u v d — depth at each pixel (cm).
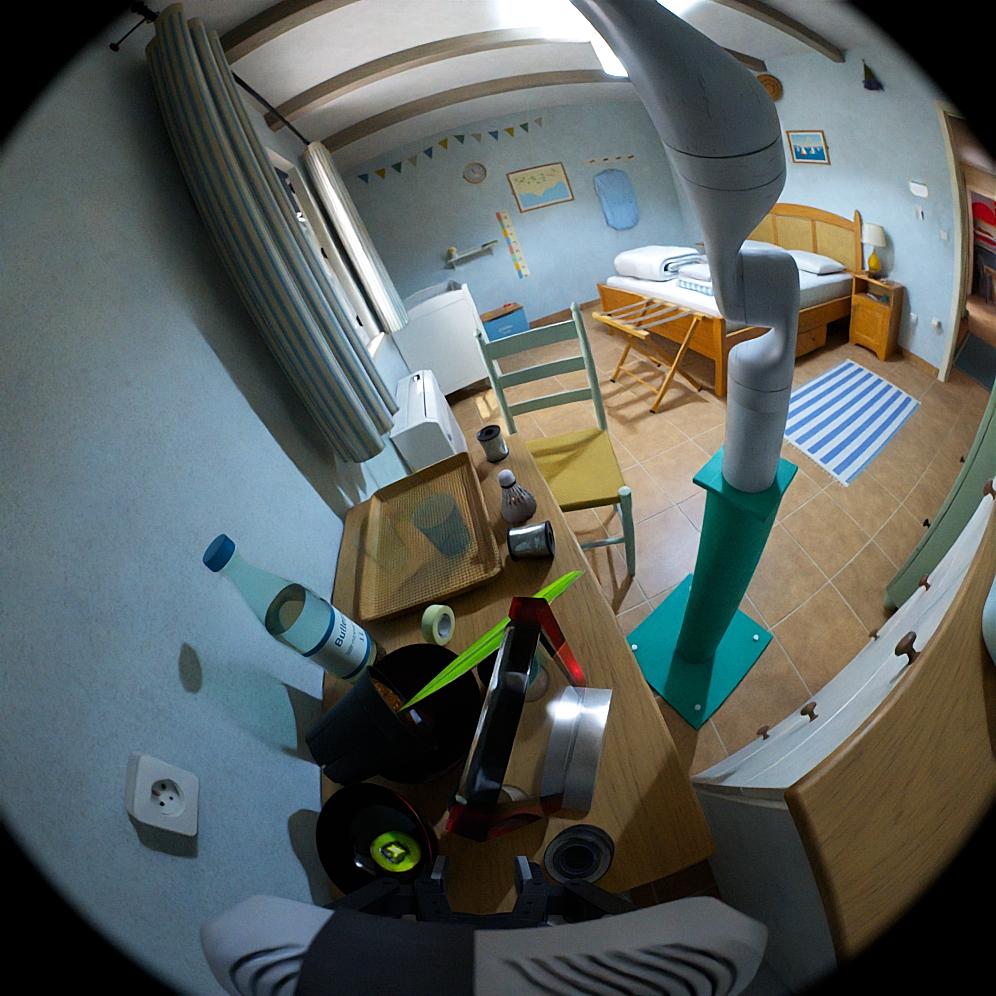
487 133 230.3
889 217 70.7
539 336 103.8
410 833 24.2
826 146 79.8
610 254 331.6
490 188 270.4
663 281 202.3
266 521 50.8
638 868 16.4
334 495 78.6
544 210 292.6
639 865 16.6
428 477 74.4
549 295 353.3
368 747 24.7
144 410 29.7
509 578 49.2
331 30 41.8
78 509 17.2
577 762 25.4
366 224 269.7
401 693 39.6
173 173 31.6
